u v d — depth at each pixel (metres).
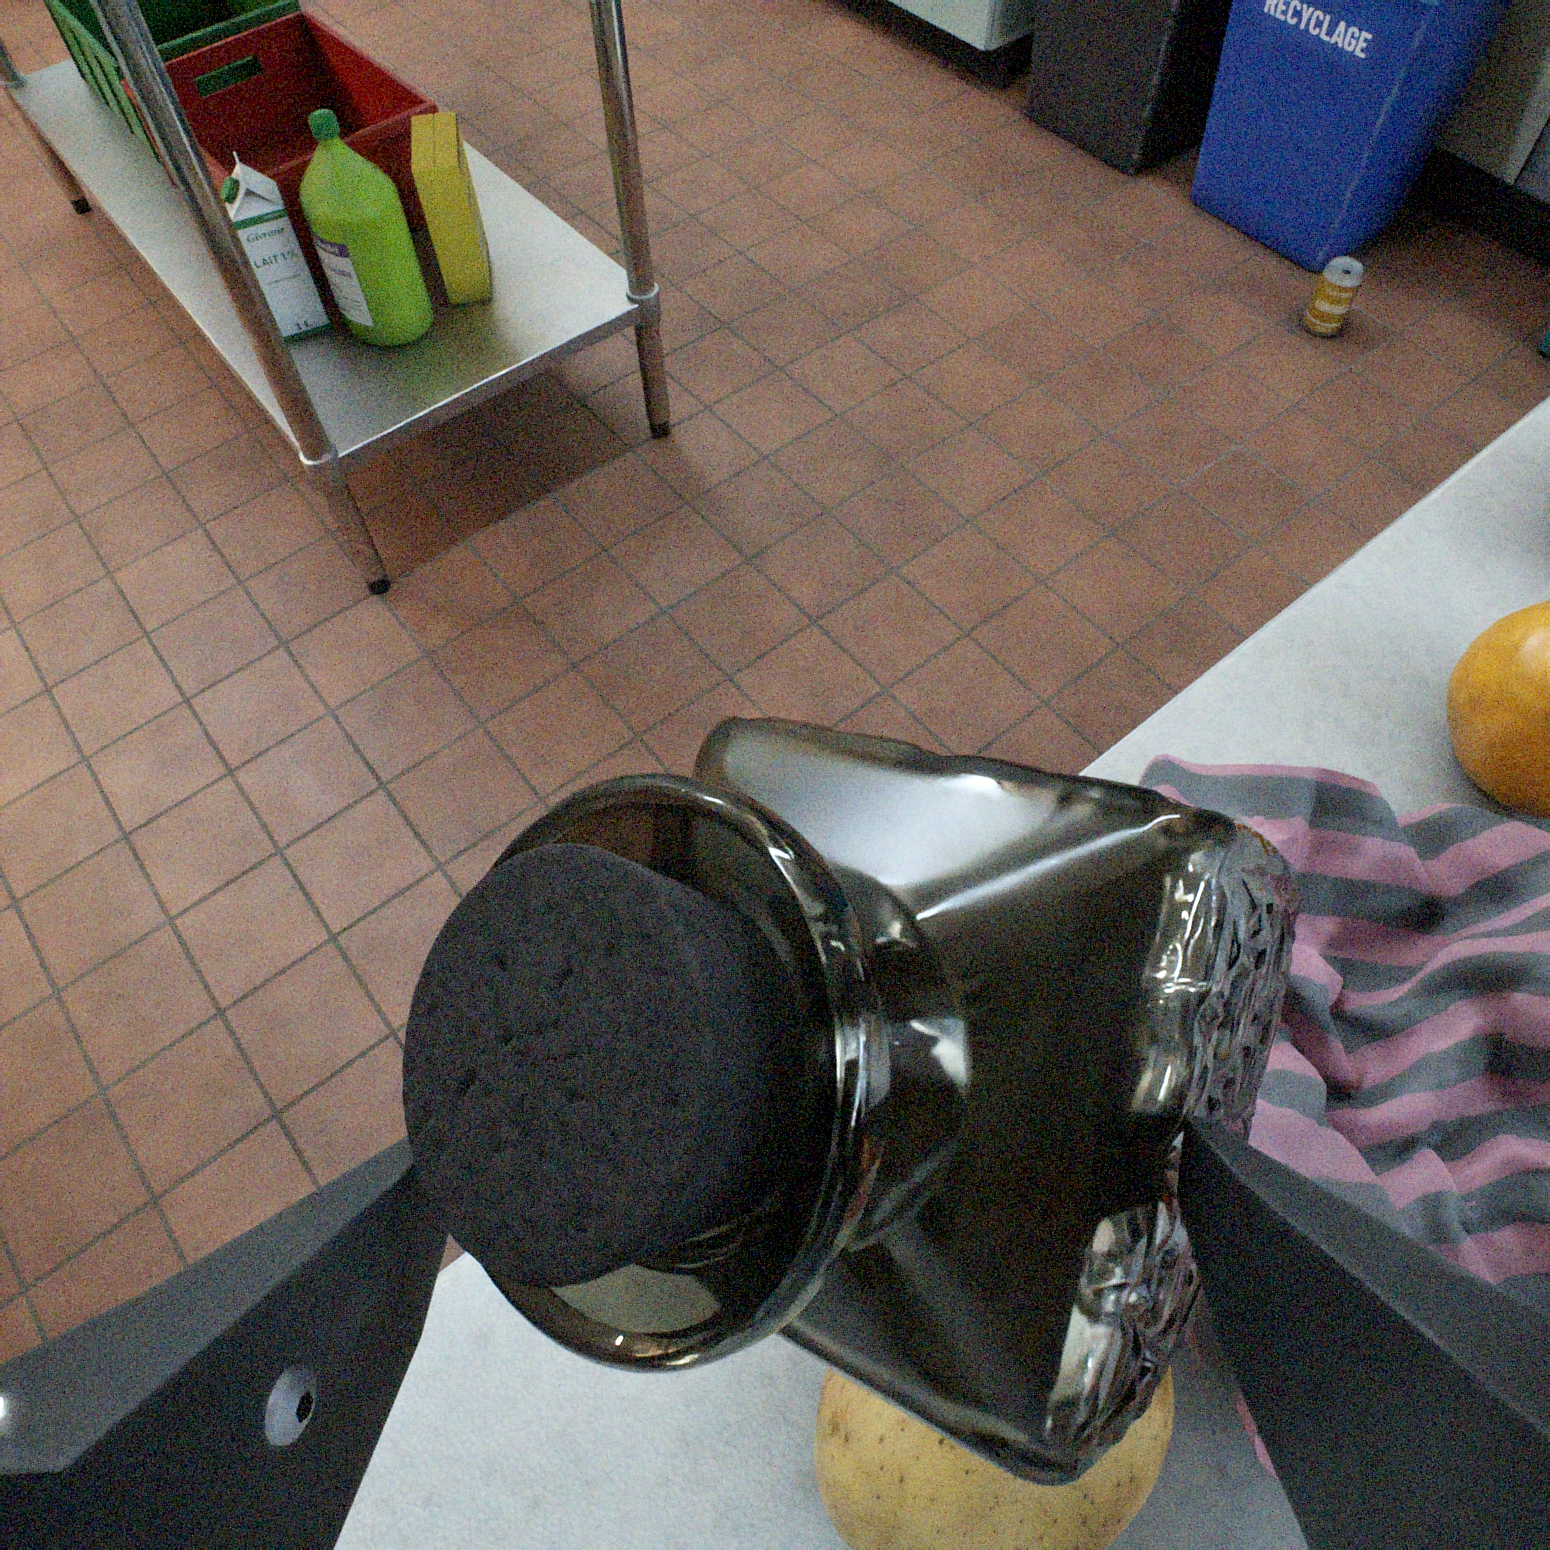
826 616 1.593
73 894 1.379
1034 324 1.928
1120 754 0.373
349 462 1.438
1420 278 1.997
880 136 2.251
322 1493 0.093
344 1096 1.245
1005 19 2.207
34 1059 1.269
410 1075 0.103
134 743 1.497
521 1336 0.284
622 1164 0.087
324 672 1.555
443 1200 0.097
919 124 2.274
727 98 2.337
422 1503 0.264
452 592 1.627
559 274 1.612
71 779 1.468
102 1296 1.136
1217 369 1.865
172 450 1.797
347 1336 0.096
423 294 1.510
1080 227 2.079
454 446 1.787
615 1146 0.087
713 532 1.680
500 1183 0.093
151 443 1.807
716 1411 0.274
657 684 1.536
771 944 0.103
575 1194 0.089
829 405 1.823
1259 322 1.930
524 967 0.097
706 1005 0.086
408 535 1.687
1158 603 1.600
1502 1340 0.076
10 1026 1.290
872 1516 0.221
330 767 1.473
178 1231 1.170
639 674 1.545
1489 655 0.337
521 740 1.491
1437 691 0.385
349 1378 0.097
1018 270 2.010
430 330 1.550
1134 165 2.149
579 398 1.841
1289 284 1.987
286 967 1.327
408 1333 0.107
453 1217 0.096
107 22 0.957
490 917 0.101
